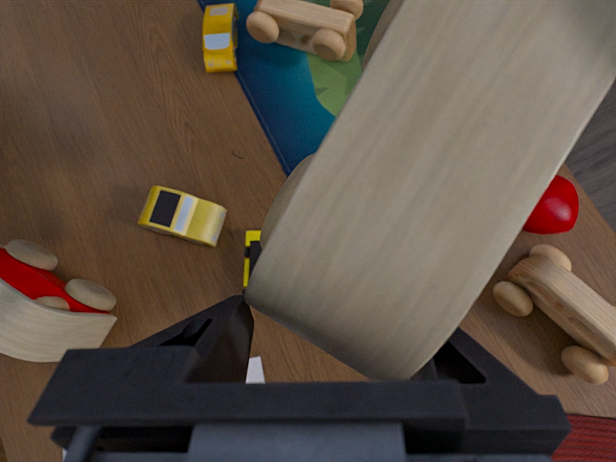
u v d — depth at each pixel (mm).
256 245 438
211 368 98
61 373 87
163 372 84
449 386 74
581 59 87
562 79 87
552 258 383
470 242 90
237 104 508
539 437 93
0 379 468
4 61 572
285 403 75
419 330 95
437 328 93
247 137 496
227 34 494
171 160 502
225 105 510
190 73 527
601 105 1212
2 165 533
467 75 89
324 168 93
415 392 74
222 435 75
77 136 528
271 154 487
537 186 88
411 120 91
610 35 86
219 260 465
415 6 90
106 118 529
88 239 493
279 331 439
